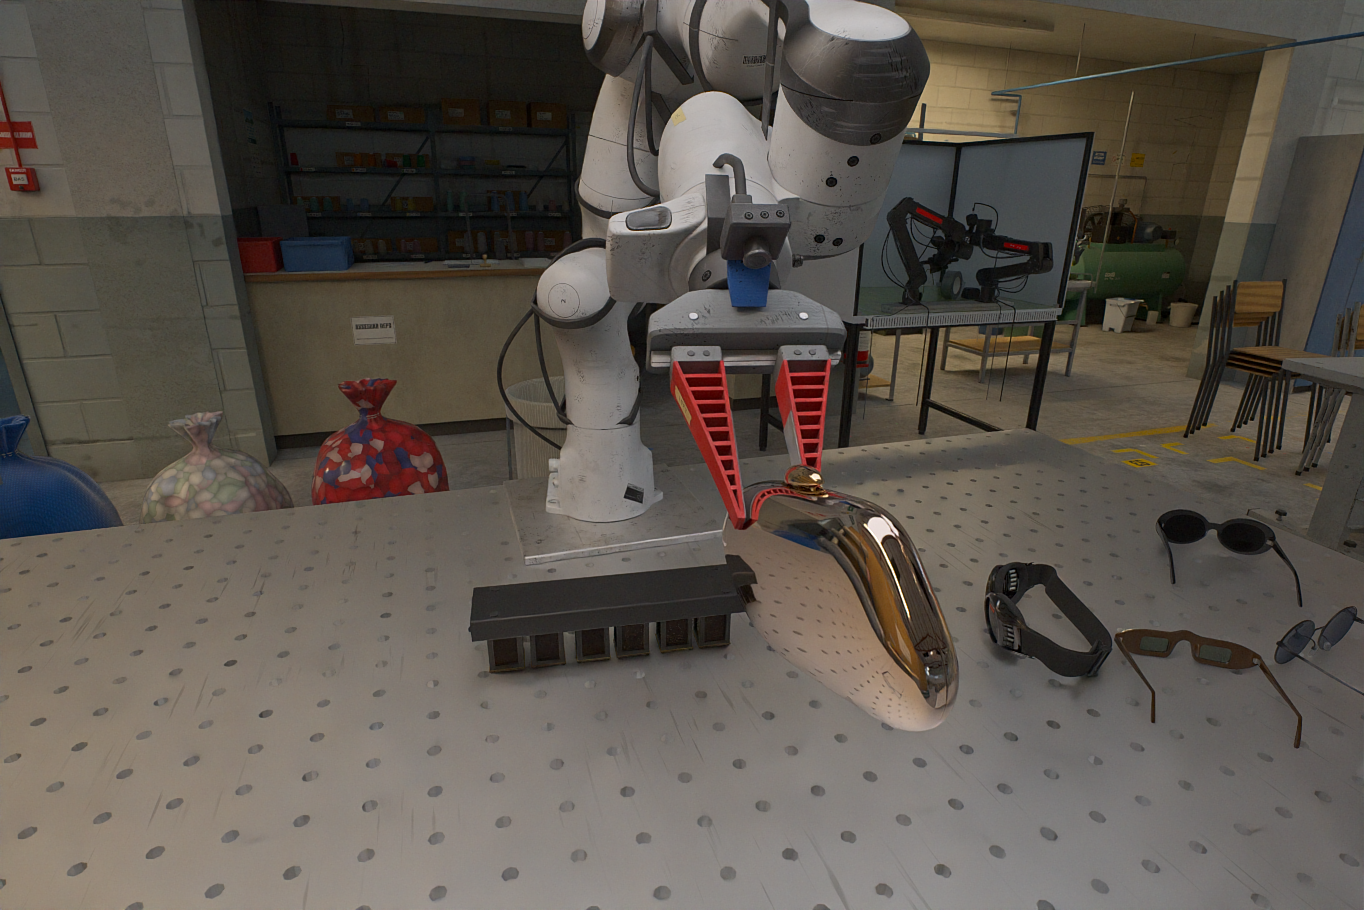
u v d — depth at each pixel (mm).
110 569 938
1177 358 6425
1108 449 4009
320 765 624
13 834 546
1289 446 4109
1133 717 696
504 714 691
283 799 587
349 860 534
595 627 730
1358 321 3361
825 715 696
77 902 495
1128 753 650
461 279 3788
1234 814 584
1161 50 7154
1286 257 5187
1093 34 6574
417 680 736
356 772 617
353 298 3651
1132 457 3888
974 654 792
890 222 2871
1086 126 7902
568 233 6426
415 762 630
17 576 916
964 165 3693
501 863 535
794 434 420
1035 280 3331
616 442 1048
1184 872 532
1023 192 3342
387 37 5745
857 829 569
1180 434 4292
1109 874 531
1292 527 2770
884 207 3690
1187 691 734
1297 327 5167
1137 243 8064
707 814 582
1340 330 3429
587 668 760
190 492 2248
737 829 568
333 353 3707
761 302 452
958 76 7221
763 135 570
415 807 583
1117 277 7843
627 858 541
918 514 1143
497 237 6249
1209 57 5185
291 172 5845
